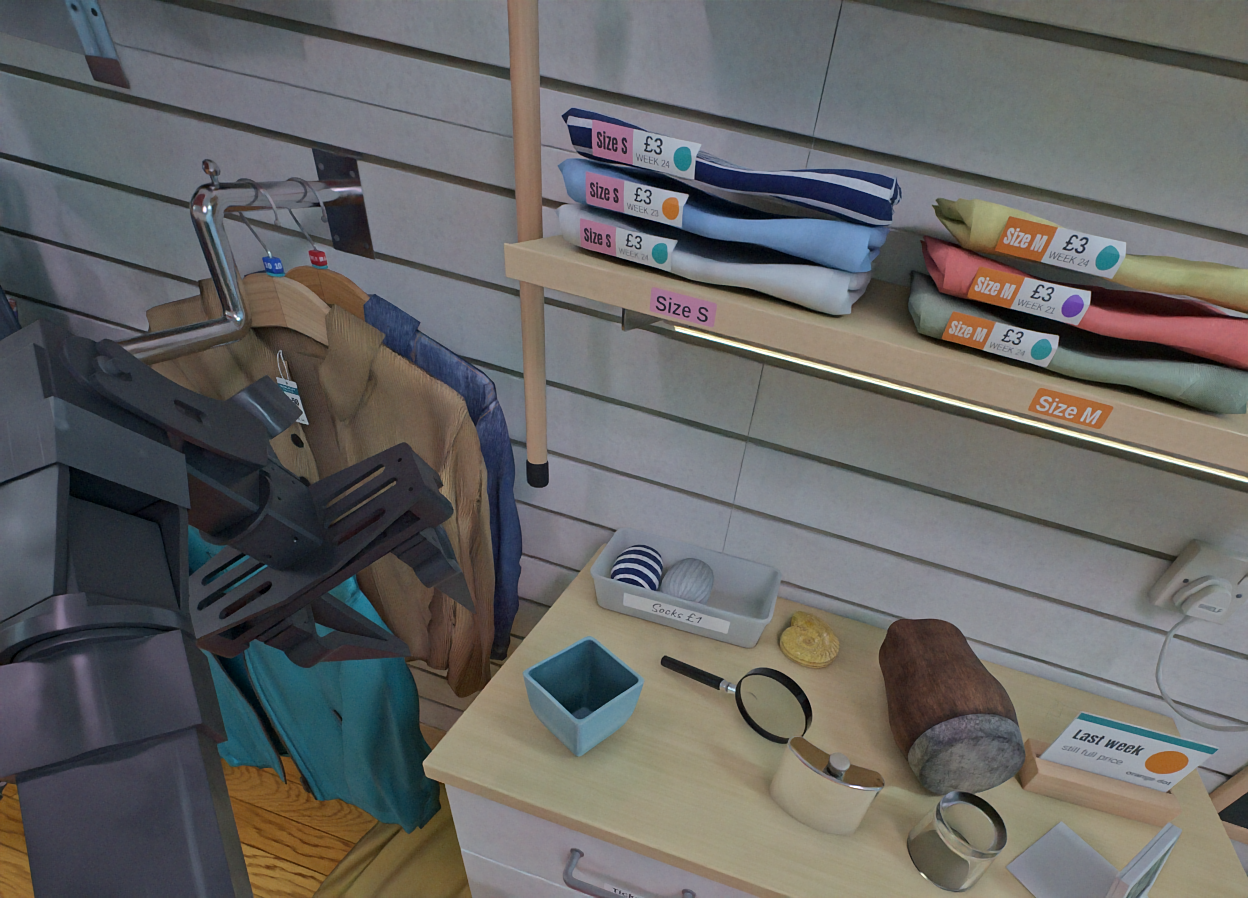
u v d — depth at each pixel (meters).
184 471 0.222
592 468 0.835
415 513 0.304
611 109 0.577
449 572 0.333
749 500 0.798
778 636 0.803
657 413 0.770
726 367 0.698
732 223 0.395
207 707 0.192
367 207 0.698
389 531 0.310
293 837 1.239
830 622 0.847
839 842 0.580
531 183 0.548
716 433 0.756
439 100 0.612
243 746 0.894
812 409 0.701
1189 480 0.638
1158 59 0.471
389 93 0.620
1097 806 0.663
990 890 0.569
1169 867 0.625
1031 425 0.647
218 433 0.244
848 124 0.536
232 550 0.313
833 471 0.740
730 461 0.770
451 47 0.582
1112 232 0.532
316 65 0.623
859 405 0.683
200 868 0.170
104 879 0.162
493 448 0.766
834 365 0.433
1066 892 0.576
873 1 0.494
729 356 0.690
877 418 0.687
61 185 0.790
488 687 0.651
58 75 0.702
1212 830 0.674
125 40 0.659
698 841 0.555
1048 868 0.595
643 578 0.761
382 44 0.606
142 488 0.203
